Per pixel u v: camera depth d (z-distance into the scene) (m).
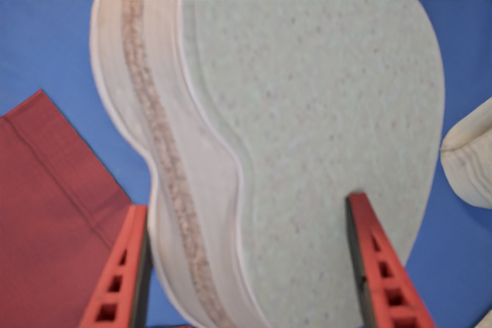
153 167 0.199
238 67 0.180
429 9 0.392
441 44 0.393
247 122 0.182
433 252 0.398
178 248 0.195
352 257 0.197
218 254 0.187
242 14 0.181
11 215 0.408
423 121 0.233
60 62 0.407
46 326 0.412
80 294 0.410
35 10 0.407
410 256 0.399
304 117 0.196
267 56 0.187
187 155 0.182
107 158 0.408
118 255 0.190
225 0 0.178
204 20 0.173
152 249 0.199
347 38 0.209
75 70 0.407
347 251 0.207
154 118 0.183
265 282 0.185
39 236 0.409
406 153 0.227
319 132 0.200
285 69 0.191
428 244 0.398
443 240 0.397
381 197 0.218
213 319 0.196
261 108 0.185
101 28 0.186
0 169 0.410
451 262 0.398
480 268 0.397
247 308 0.187
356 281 0.191
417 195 0.230
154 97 0.179
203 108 0.172
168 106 0.179
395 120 0.223
